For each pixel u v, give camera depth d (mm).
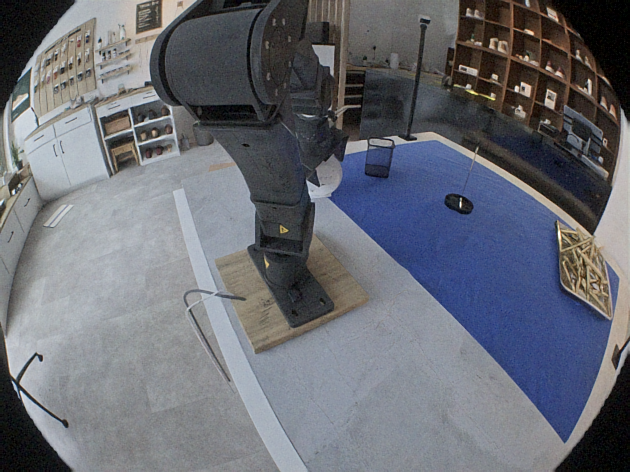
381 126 1673
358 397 326
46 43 1095
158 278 1480
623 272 497
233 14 121
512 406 286
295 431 289
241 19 117
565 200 776
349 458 261
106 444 697
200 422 903
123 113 2336
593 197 639
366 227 601
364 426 294
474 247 560
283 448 273
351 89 3168
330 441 279
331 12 2239
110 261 1553
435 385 333
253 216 621
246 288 441
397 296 459
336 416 306
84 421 741
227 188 714
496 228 620
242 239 560
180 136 3010
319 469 250
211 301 441
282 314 406
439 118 1255
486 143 1062
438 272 502
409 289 471
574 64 1208
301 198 317
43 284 1311
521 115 1032
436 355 370
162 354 1122
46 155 1830
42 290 1270
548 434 222
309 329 401
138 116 2351
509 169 996
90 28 1524
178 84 139
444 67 4166
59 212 1976
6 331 871
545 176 839
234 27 117
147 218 1923
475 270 506
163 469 700
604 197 583
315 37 2258
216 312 425
